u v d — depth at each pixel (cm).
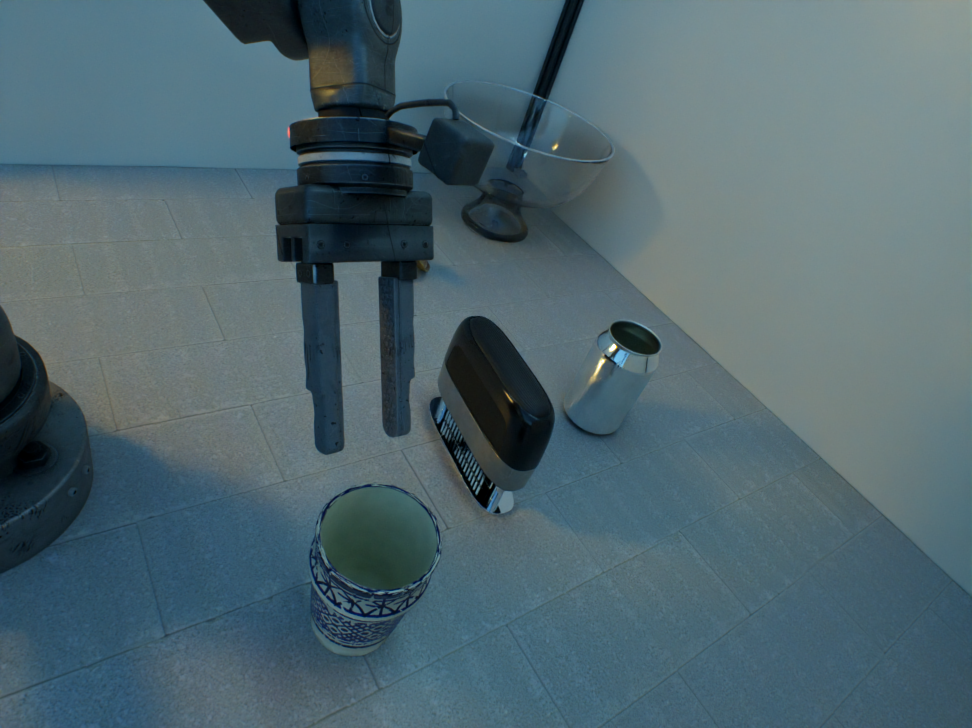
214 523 43.8
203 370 54.3
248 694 36.2
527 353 71.3
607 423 62.1
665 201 86.2
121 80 68.9
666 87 83.3
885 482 68.0
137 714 33.7
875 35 62.3
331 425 34.2
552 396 66.7
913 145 61.2
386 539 41.1
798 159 70.6
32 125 67.1
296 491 47.9
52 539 38.9
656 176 86.8
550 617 46.3
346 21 30.5
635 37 86.1
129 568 39.6
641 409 69.9
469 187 102.0
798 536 61.7
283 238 32.9
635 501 58.4
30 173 68.3
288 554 43.8
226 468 47.5
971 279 58.9
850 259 67.7
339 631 36.9
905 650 54.4
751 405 77.7
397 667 40.1
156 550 41.0
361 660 39.8
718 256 80.8
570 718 41.0
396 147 32.0
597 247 97.8
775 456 70.9
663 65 83.2
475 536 49.9
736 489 64.3
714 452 68.0
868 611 56.7
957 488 62.4
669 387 75.0
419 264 74.9
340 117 30.3
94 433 46.2
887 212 64.0
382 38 31.9
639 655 46.2
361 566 42.8
